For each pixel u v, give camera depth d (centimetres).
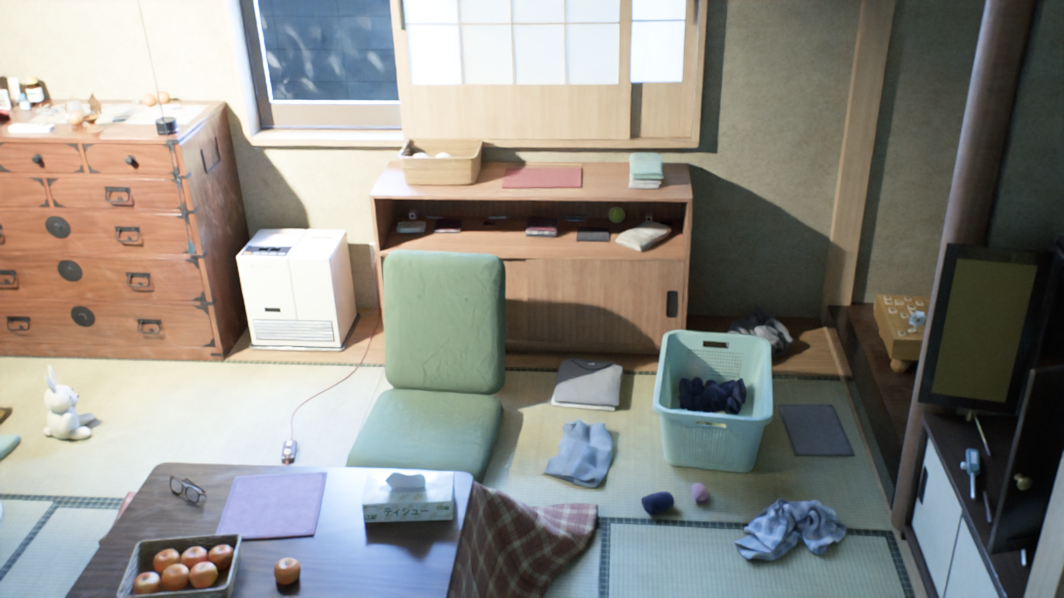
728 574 288.1
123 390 383.5
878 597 279.2
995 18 231.4
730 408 356.8
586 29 367.7
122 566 242.2
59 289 391.6
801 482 323.5
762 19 362.9
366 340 411.5
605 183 373.2
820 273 408.0
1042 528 213.5
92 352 404.3
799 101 375.6
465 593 247.7
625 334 388.0
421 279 351.1
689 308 421.4
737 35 366.4
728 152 387.5
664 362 345.2
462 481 266.4
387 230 393.4
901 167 381.8
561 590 284.2
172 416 366.9
